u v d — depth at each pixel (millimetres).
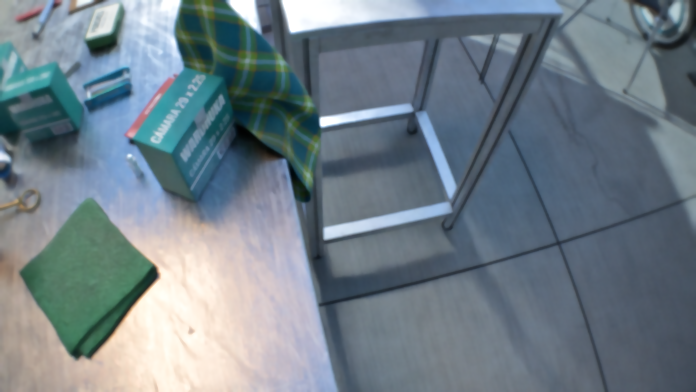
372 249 1426
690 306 1309
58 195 509
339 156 1578
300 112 568
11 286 451
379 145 1601
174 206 504
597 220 1476
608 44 1934
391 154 1585
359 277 1384
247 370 424
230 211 502
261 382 419
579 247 1429
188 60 516
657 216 1485
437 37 677
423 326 1315
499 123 943
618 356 1246
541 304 1340
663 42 1844
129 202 506
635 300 1333
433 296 1357
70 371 411
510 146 1612
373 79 1743
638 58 1907
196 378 418
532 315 1324
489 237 1446
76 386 404
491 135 989
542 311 1329
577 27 1973
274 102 564
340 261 1407
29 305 442
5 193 510
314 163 605
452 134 1629
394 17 625
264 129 549
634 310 1317
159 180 496
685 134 1689
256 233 490
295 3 638
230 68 462
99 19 631
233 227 493
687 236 1444
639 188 1542
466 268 1399
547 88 1756
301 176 567
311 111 570
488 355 1271
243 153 536
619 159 1603
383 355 1276
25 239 480
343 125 1486
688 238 1440
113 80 596
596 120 1690
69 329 424
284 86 512
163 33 639
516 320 1319
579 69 1826
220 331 441
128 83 574
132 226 492
